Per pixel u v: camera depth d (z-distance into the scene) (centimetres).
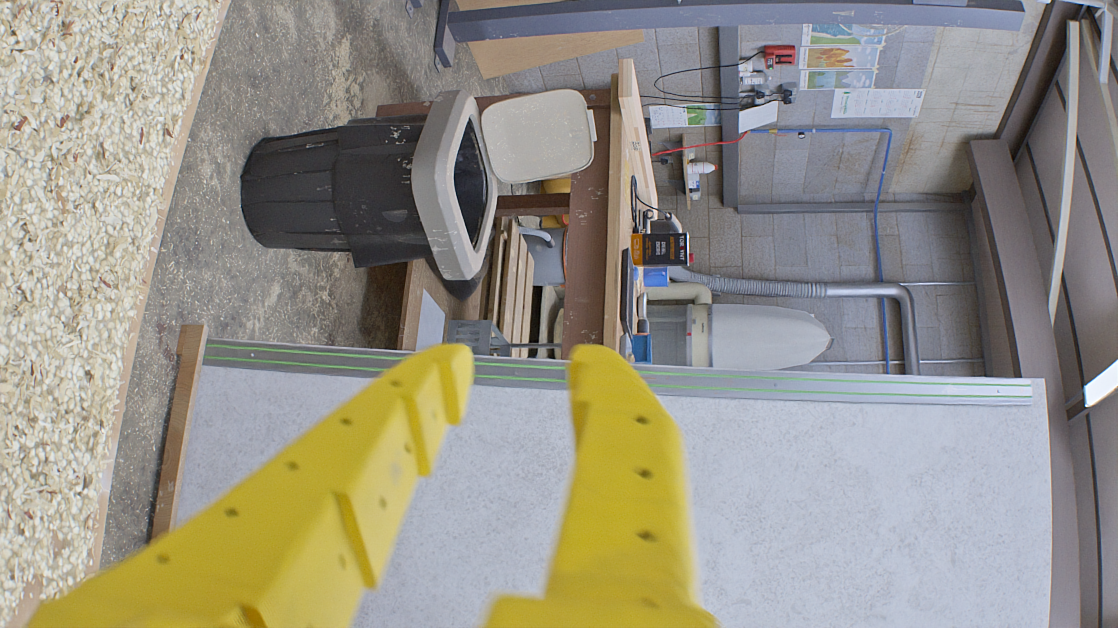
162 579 7.8
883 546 158.5
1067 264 421.0
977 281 508.9
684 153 507.7
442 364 11.7
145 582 7.7
